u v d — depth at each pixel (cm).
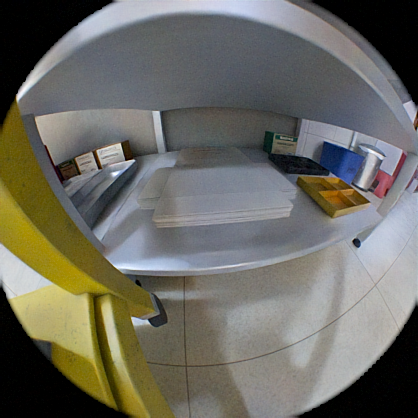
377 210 21.7
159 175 31.8
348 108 10.2
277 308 21.5
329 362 8.3
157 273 15.5
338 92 7.2
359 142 62.0
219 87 16.8
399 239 24.8
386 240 27.4
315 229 19.6
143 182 35.0
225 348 15.8
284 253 16.6
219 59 6.9
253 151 60.4
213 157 42.2
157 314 16.2
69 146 47.0
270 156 48.4
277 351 13.9
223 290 26.3
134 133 54.4
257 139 64.1
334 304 18.3
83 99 7.7
